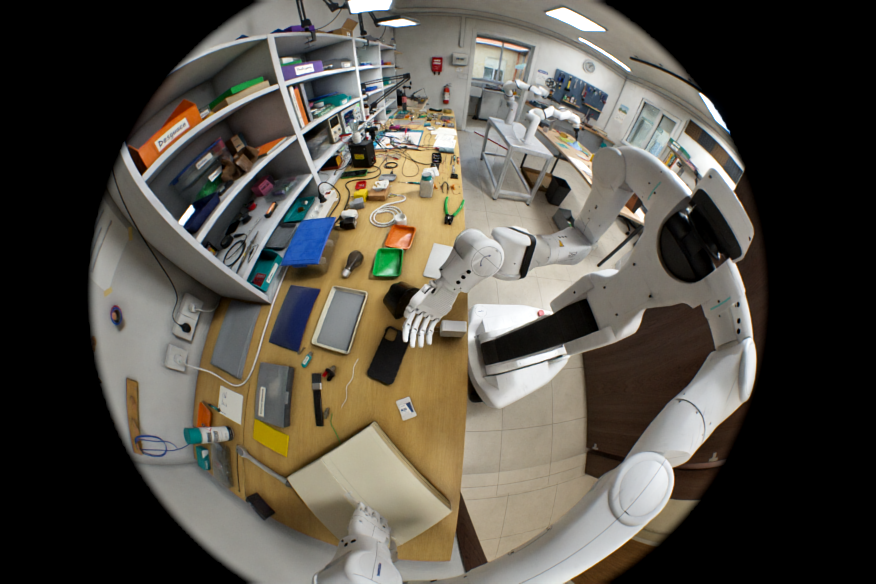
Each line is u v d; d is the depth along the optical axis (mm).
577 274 1546
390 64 1121
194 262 302
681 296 150
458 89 2337
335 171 881
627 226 1905
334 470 303
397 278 606
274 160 570
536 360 780
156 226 146
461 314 555
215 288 476
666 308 537
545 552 52
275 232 665
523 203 1983
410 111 1612
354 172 902
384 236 687
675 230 150
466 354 503
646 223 203
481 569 60
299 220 685
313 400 429
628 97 1160
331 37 330
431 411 434
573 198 2173
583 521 62
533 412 1037
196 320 409
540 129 1638
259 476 288
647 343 640
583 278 415
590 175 1106
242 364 444
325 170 909
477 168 2313
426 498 294
